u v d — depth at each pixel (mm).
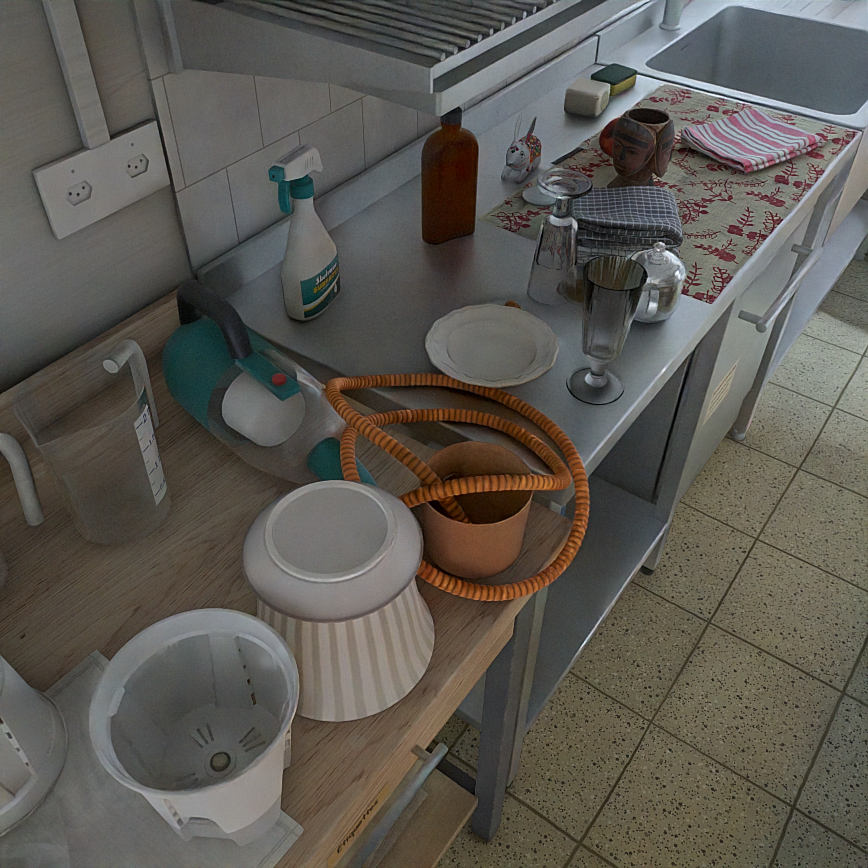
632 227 1300
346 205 1431
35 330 1065
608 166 1595
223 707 770
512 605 915
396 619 783
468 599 915
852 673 1840
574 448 1031
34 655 863
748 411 2286
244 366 984
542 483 879
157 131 1078
